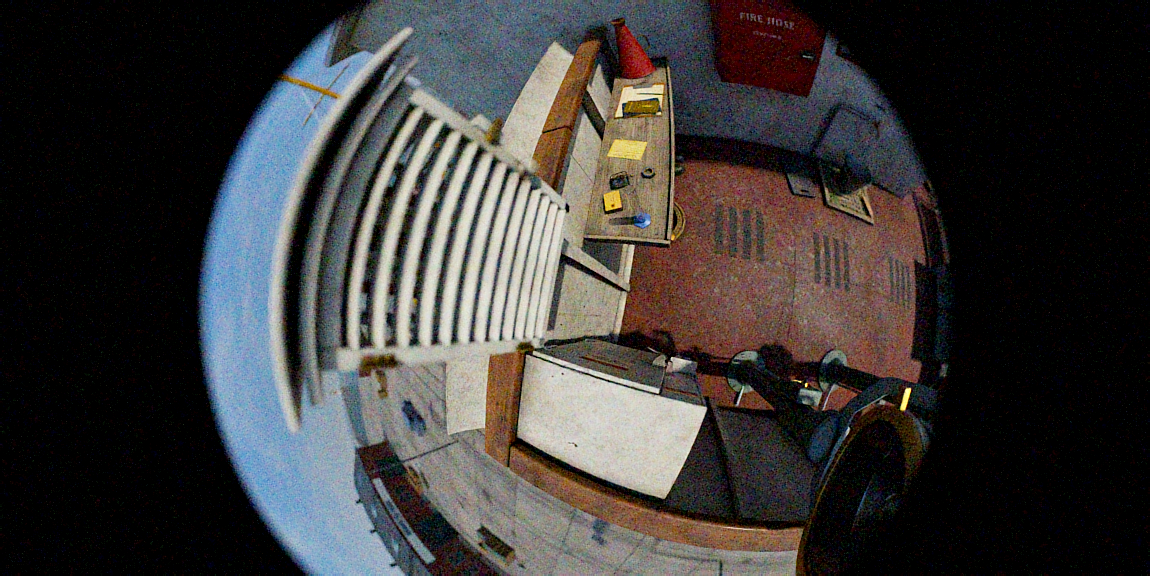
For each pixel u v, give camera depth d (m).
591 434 0.513
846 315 0.736
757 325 1.117
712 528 0.282
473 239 0.263
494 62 0.788
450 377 0.603
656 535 0.343
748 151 1.084
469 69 0.813
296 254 0.078
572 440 0.537
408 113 0.123
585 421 0.523
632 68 0.622
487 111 1.343
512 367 0.563
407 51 0.442
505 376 0.575
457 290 0.264
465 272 0.264
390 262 0.161
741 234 1.175
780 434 0.763
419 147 0.153
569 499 0.465
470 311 0.270
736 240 1.194
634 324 1.520
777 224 1.033
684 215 1.318
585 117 0.712
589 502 0.437
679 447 0.409
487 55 0.710
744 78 0.469
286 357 0.062
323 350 0.105
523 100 0.570
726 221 1.225
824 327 0.844
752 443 0.729
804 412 0.392
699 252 1.323
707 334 1.282
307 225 0.092
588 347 0.813
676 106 1.046
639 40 0.560
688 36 0.425
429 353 0.223
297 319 0.101
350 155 0.084
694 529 0.303
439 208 0.208
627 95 0.697
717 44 0.370
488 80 0.964
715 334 1.256
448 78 0.854
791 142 0.801
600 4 0.338
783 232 1.012
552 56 0.568
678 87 0.859
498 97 1.175
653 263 1.474
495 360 0.595
